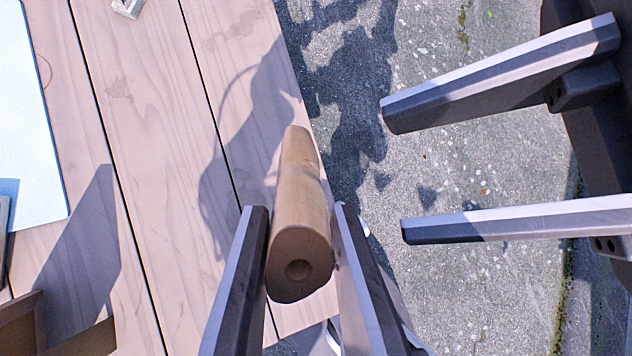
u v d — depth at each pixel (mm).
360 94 1260
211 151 381
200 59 391
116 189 350
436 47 1382
